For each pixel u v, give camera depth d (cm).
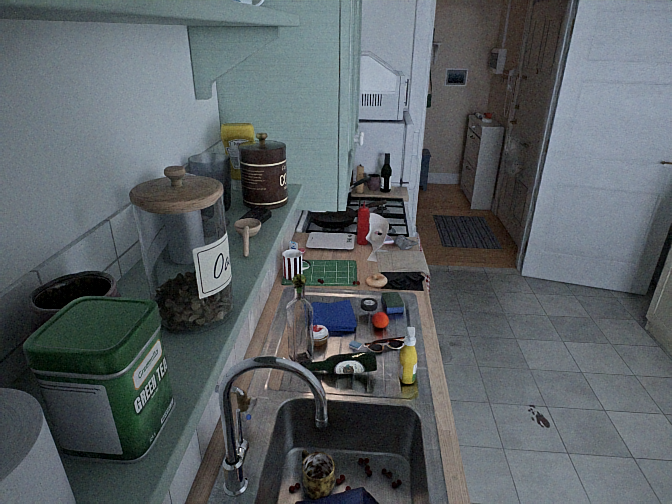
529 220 361.9
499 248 421.6
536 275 369.6
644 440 223.9
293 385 128.8
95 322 37.1
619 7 282.8
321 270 189.6
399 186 296.0
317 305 161.1
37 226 50.9
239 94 107.0
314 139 110.2
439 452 107.8
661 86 292.7
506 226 461.2
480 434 226.4
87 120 59.0
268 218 87.9
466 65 539.7
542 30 383.3
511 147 455.9
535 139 390.3
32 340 34.8
